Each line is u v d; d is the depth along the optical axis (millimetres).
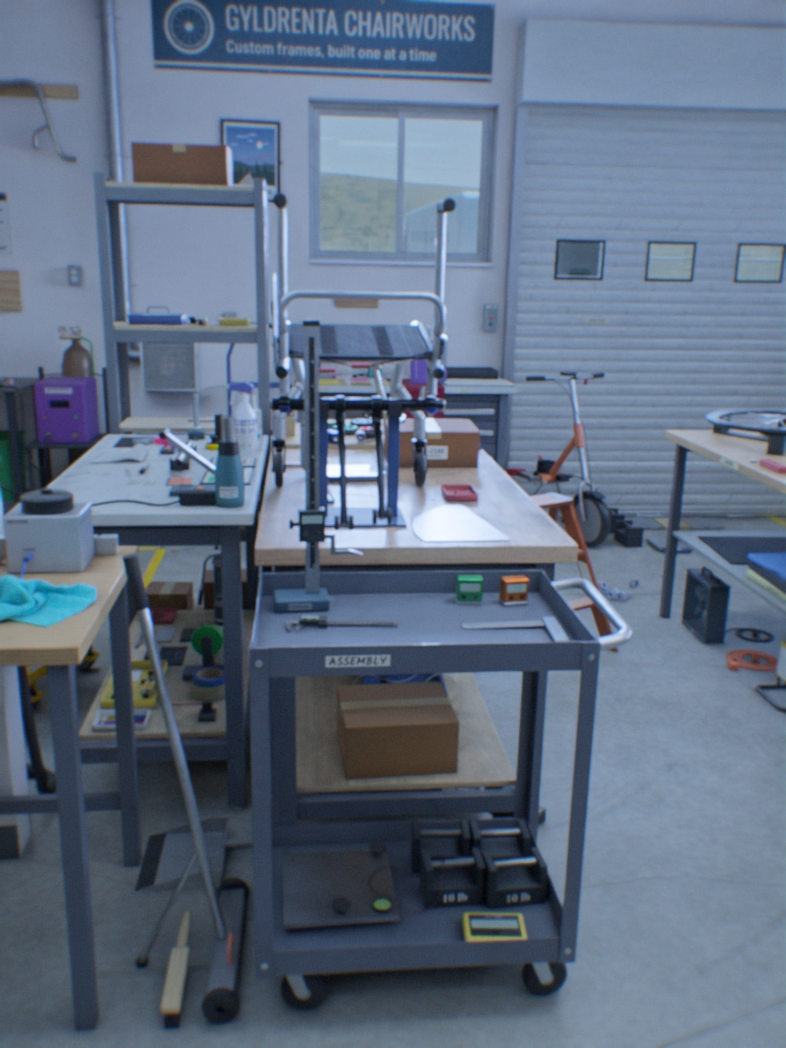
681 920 2324
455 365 5875
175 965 2054
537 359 5861
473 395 5332
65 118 5302
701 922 2319
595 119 5550
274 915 2099
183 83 5311
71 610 1862
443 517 2462
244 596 3894
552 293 5768
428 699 2617
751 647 4039
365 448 3399
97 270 5529
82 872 1861
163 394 5753
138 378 5714
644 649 3992
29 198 5393
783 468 3308
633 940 2251
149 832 2637
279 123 5399
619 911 2351
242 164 5443
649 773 3001
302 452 2929
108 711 2808
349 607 2109
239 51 5291
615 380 5940
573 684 3637
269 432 3933
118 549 2245
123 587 2282
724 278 5855
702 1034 1981
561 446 6012
